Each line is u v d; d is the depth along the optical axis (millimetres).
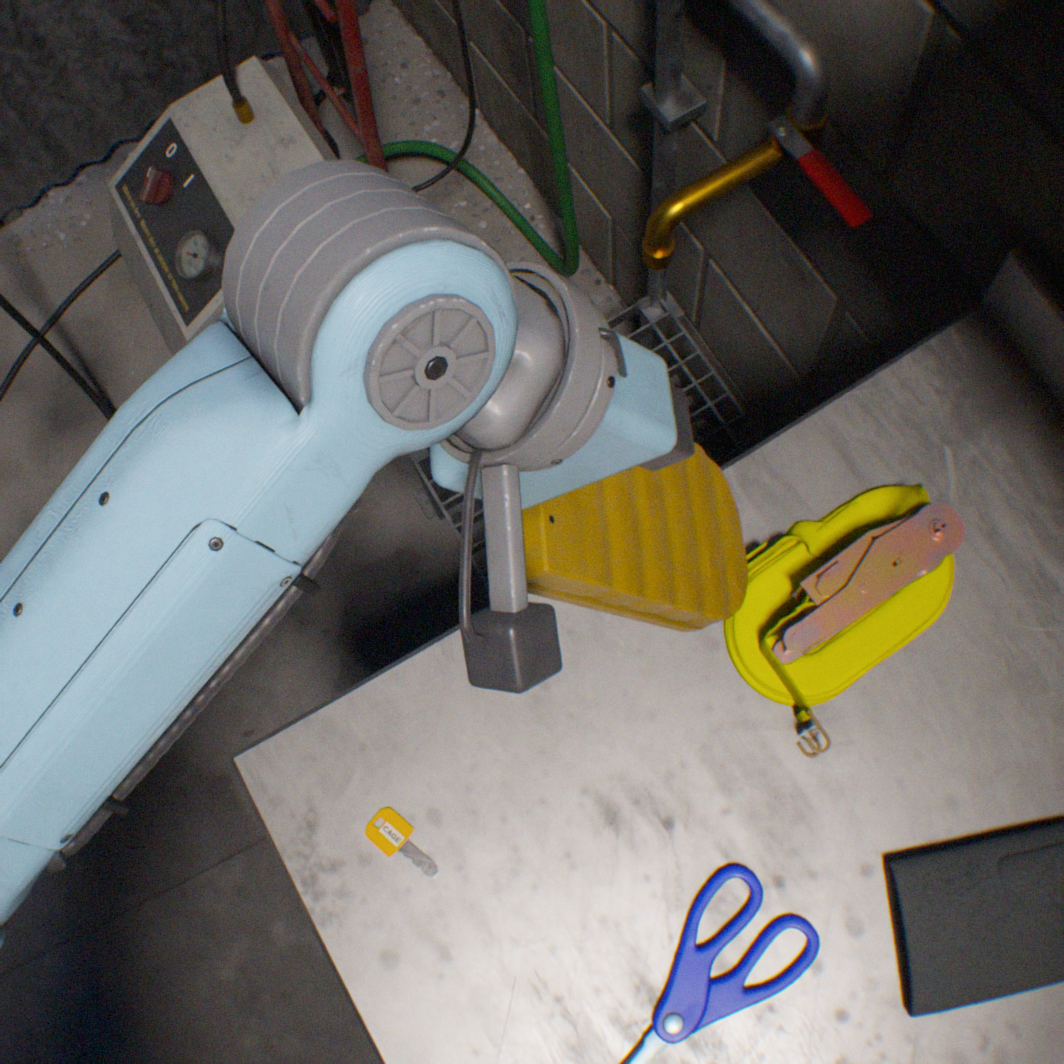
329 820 690
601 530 471
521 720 684
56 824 345
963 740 619
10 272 1983
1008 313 671
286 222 320
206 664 337
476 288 306
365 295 293
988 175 680
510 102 1666
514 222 1775
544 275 365
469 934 649
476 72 1745
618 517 482
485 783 677
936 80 677
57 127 1850
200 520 314
